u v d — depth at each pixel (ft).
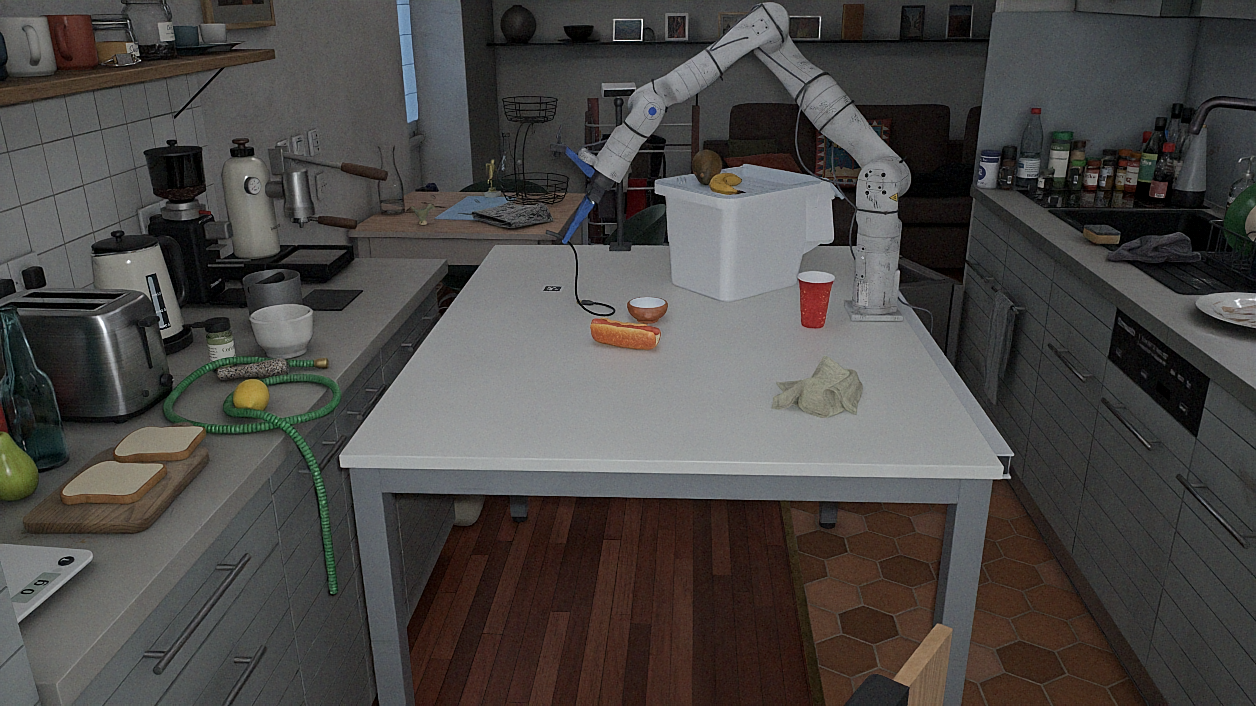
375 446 5.138
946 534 5.166
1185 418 6.485
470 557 9.408
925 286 11.440
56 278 6.339
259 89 9.311
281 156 7.697
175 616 4.296
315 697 5.931
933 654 3.416
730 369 6.113
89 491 4.379
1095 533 7.893
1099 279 7.731
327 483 6.077
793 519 10.008
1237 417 5.869
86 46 5.856
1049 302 9.003
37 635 3.564
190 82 7.986
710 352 6.401
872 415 5.435
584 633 8.280
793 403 5.585
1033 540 9.579
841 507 10.227
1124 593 7.353
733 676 7.742
